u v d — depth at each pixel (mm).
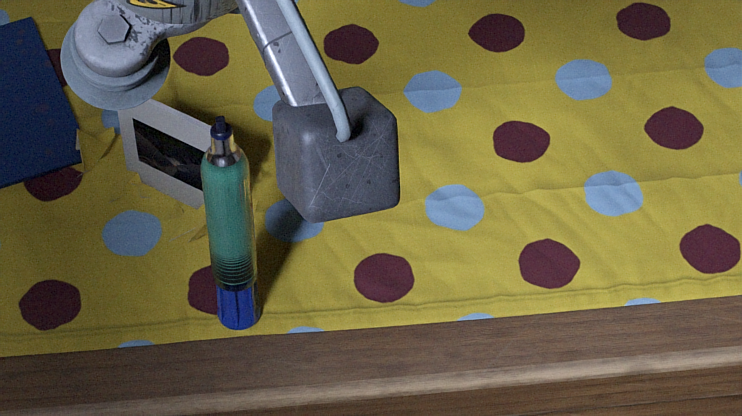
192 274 716
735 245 723
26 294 712
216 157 632
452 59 793
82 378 686
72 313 705
